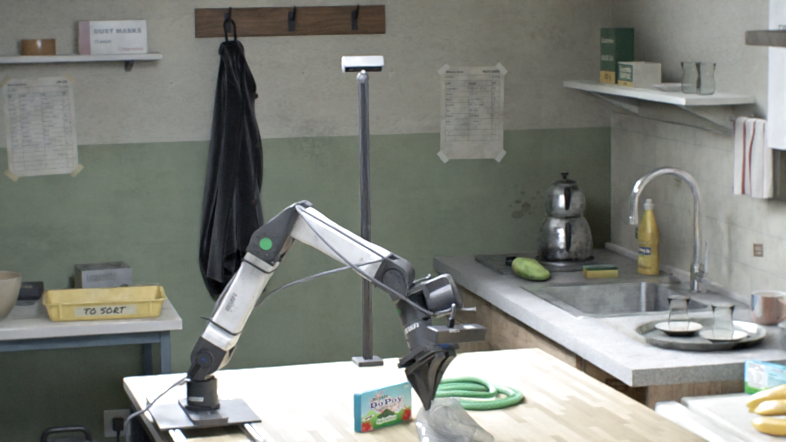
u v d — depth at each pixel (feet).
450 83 18.673
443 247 18.890
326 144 18.469
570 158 19.081
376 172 18.625
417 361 10.846
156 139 18.070
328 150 18.481
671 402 13.005
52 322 16.126
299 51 18.283
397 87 18.560
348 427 11.345
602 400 11.970
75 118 17.863
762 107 15.446
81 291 16.816
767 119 15.359
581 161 19.113
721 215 16.331
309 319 18.663
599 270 17.253
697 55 16.781
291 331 18.636
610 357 13.607
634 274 17.461
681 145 17.184
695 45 16.817
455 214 18.874
